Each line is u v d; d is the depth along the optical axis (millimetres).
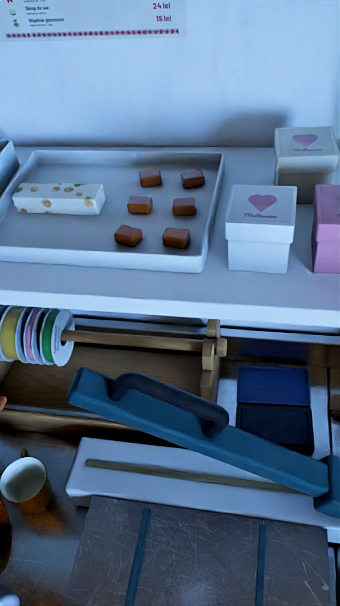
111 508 625
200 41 503
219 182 505
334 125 542
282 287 419
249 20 482
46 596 616
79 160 576
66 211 509
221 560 572
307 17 471
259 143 572
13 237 496
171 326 814
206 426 536
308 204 492
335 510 570
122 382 497
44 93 574
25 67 555
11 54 547
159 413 534
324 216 392
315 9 465
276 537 583
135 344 710
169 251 458
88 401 512
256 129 561
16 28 525
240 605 540
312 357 789
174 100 553
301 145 466
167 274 444
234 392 788
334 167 458
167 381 795
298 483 562
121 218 500
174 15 489
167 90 546
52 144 621
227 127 565
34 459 677
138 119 577
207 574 564
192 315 429
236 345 801
